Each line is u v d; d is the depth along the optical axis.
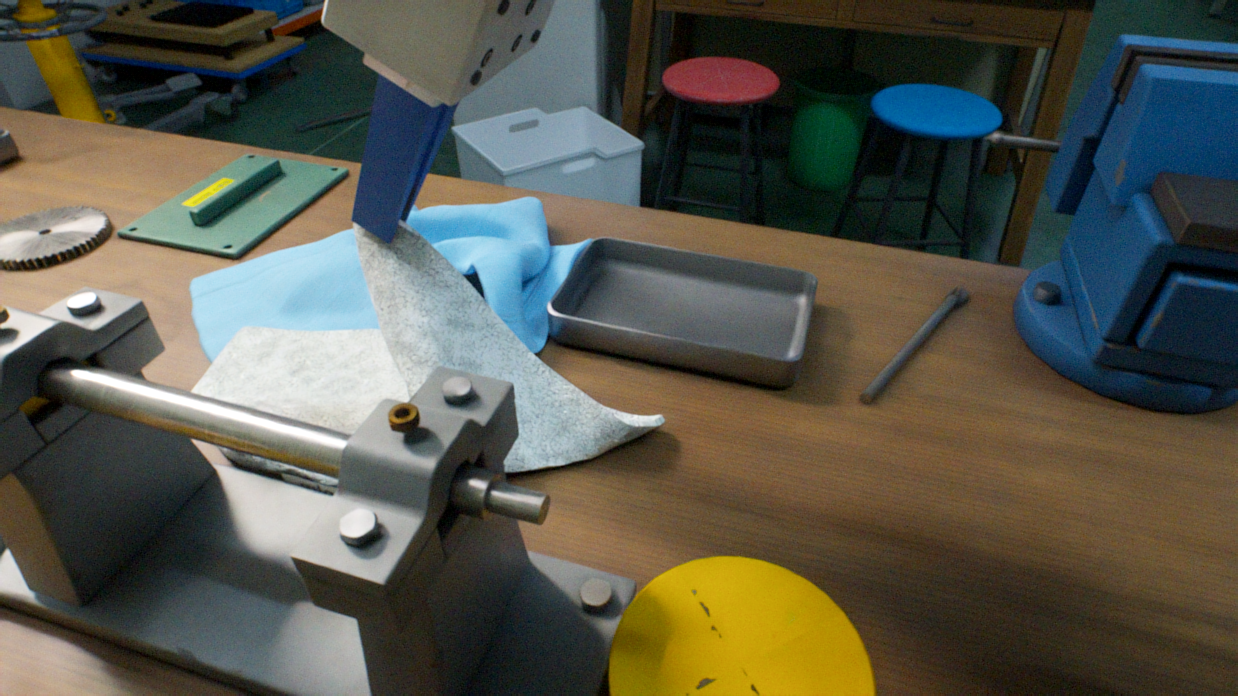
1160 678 0.307
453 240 0.489
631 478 0.388
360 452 0.227
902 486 0.386
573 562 0.347
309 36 3.639
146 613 0.309
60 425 0.284
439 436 0.232
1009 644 0.318
